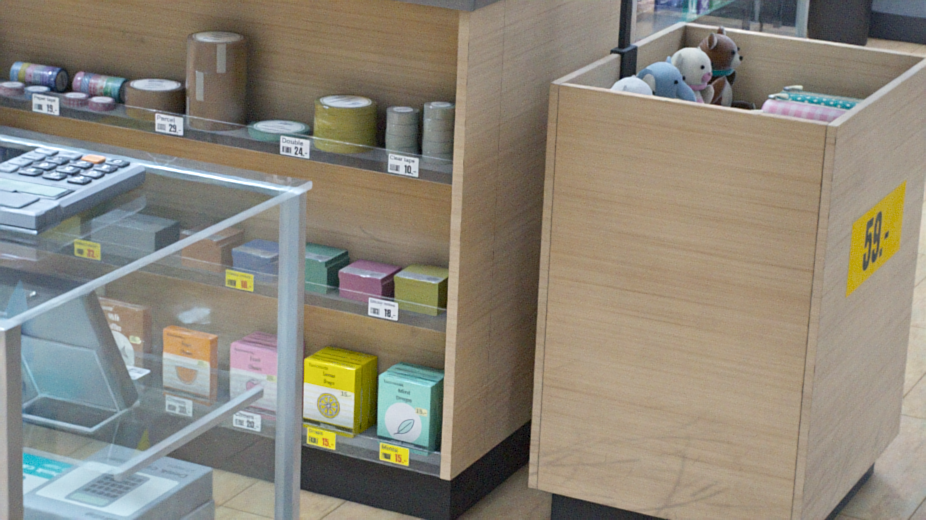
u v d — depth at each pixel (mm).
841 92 3970
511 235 3801
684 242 3571
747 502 3635
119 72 3968
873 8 7607
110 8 3943
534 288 3927
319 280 3786
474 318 3722
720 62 3946
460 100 3560
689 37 4068
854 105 3880
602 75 3755
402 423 3793
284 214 2257
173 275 3894
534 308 3942
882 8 7594
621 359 3670
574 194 3634
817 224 3468
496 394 3856
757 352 3563
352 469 3878
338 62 3772
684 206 3555
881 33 7610
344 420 3845
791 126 3446
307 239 3884
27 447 4064
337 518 3831
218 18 3853
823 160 3438
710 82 3967
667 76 3722
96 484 2277
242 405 2266
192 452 4018
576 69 3932
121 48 3954
